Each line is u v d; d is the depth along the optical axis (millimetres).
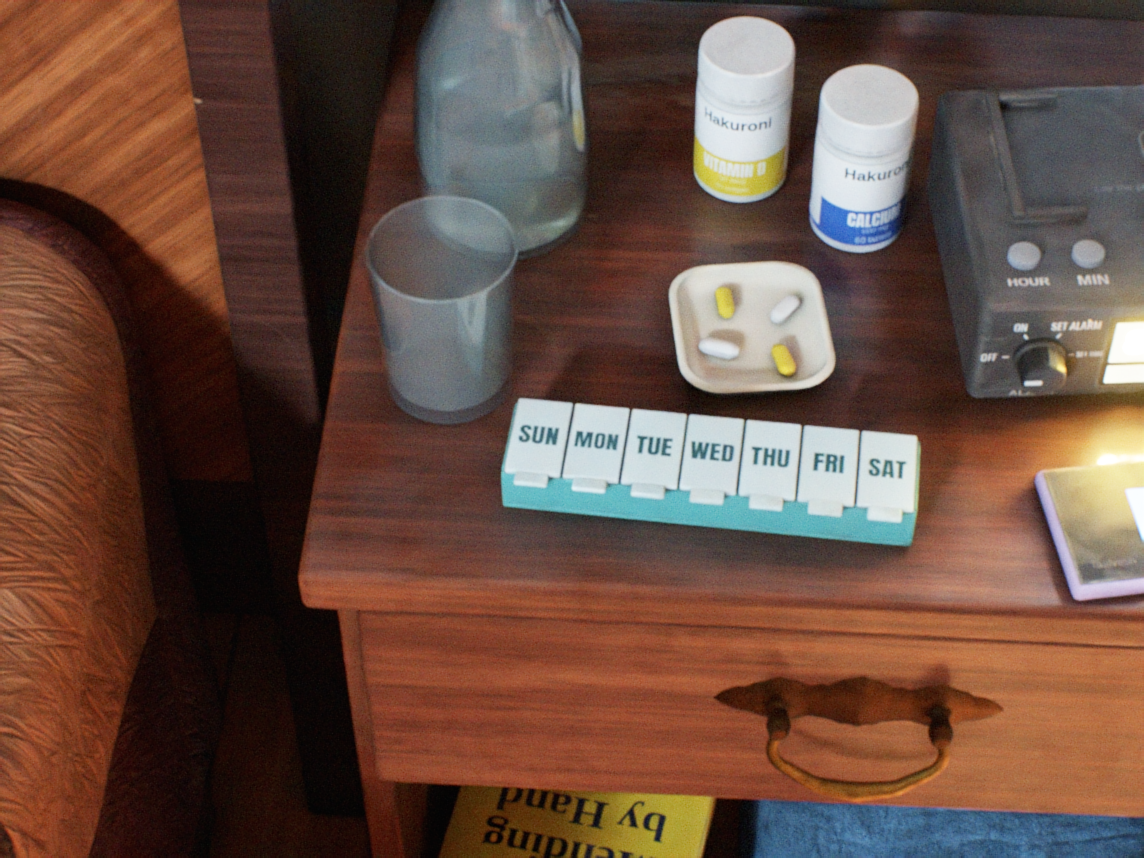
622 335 1193
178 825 1423
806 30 1345
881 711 1149
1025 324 1118
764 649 1125
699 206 1253
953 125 1186
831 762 1192
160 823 1390
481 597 1098
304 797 1677
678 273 1221
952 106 1195
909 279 1217
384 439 1150
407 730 1194
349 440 1150
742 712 1164
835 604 1088
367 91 1458
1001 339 1125
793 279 1208
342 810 1662
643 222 1245
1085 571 1083
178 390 1360
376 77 1449
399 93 1312
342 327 1201
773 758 1145
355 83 1454
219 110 1186
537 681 1155
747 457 1106
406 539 1110
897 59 1328
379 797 1271
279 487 1402
